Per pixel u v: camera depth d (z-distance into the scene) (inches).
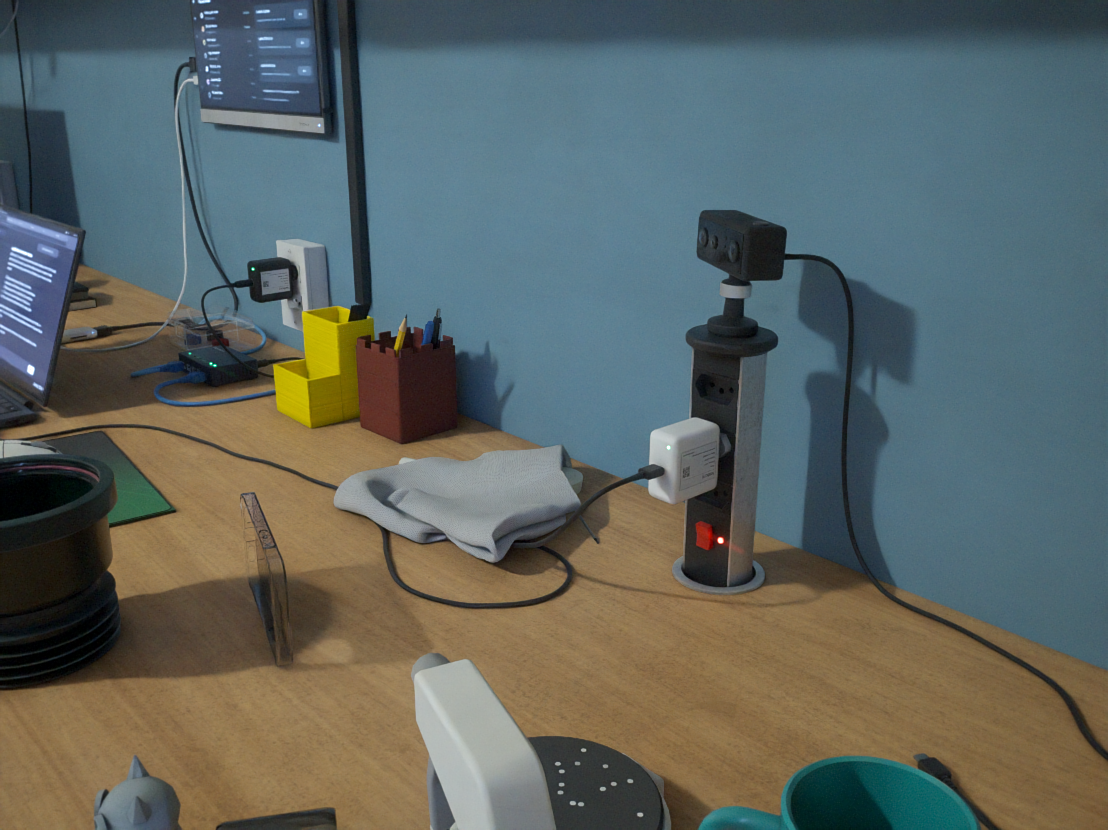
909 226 29.83
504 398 45.96
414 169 47.38
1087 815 22.73
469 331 46.86
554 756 22.81
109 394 51.42
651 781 22.02
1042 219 27.01
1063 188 26.46
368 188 50.57
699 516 32.65
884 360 31.36
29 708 26.45
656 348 38.36
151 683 27.52
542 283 42.40
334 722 25.90
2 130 93.37
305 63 51.04
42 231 50.01
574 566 33.93
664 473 30.14
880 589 31.86
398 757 24.60
